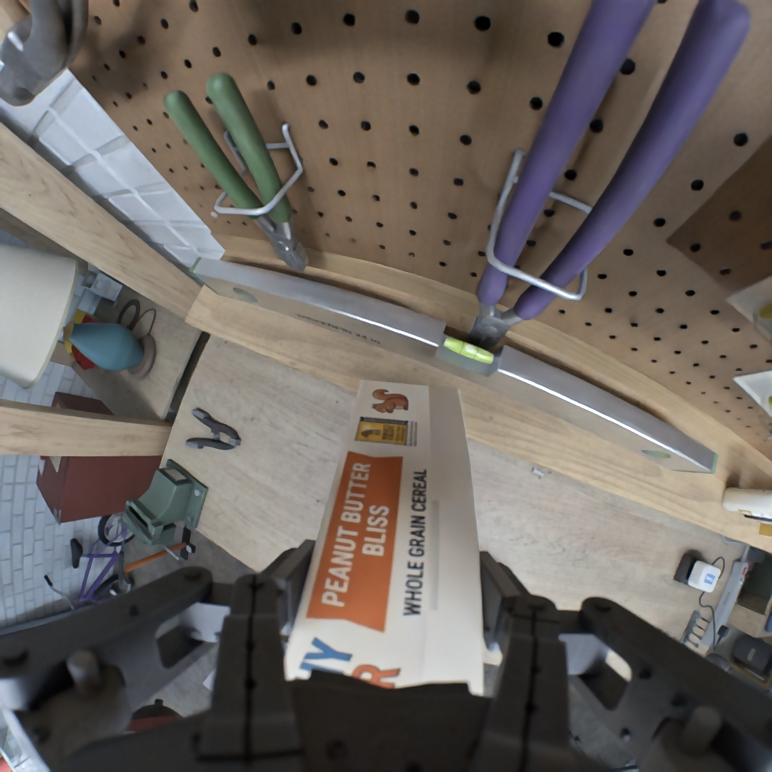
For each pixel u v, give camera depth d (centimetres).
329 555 8.4
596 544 40.1
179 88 7.9
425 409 14.5
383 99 7.9
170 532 46.9
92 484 91.8
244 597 5.2
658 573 35.0
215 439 54.1
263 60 6.6
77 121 10.7
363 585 7.6
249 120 8.4
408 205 14.2
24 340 24.6
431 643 6.0
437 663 5.5
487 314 17.5
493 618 5.8
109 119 11.5
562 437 21.4
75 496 82.0
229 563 133.5
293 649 5.8
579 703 81.3
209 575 5.8
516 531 43.7
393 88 7.3
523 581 41.2
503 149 8.3
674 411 19.2
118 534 118.8
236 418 55.2
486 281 13.9
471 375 21.7
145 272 39.0
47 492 76.7
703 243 5.9
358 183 13.7
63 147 14.1
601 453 20.5
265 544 49.1
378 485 10.8
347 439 12.9
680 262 7.5
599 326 15.7
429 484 10.8
